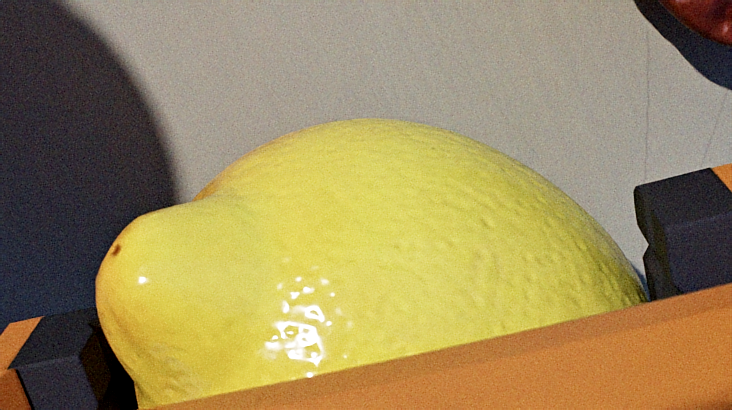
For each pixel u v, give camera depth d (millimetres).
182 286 103
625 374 68
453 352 78
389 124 125
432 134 124
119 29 147
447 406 70
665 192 118
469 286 107
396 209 109
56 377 117
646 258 128
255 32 148
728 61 152
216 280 104
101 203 158
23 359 118
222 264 105
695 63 152
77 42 147
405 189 111
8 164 155
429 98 153
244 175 118
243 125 153
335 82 151
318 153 117
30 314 166
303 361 103
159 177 156
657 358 69
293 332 104
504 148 156
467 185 115
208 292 103
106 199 158
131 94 151
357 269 105
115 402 125
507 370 72
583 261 117
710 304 74
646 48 150
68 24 146
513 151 157
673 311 74
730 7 133
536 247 113
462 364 75
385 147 117
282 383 80
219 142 154
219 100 152
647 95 153
